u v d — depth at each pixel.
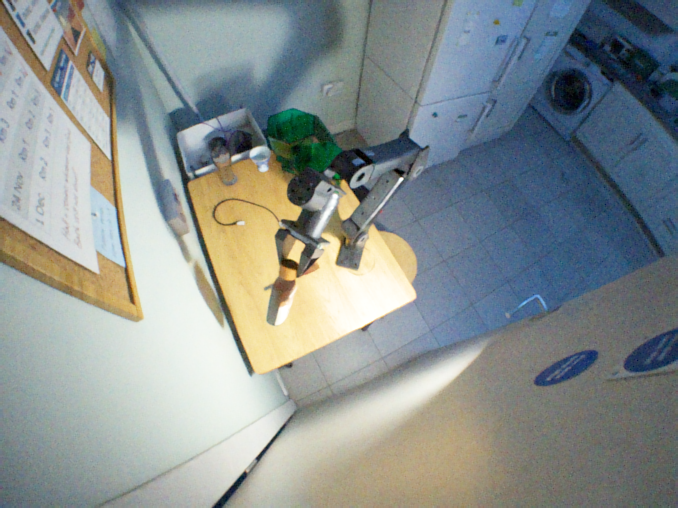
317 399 1.474
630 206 2.054
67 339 0.197
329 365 1.550
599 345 0.253
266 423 0.691
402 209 1.971
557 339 0.385
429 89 1.335
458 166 2.166
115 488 0.162
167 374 0.359
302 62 1.555
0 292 0.140
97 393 0.205
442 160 2.084
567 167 2.286
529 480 0.126
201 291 0.763
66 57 0.311
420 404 0.463
